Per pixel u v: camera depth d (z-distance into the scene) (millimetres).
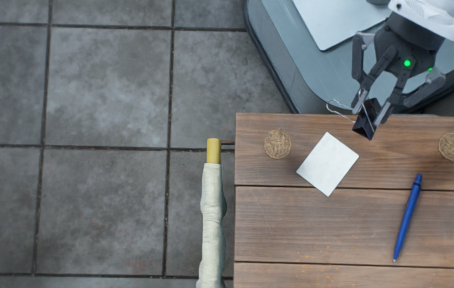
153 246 2132
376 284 1378
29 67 2216
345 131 1424
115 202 2152
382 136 1422
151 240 2135
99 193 2157
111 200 2153
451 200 1402
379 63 1184
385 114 1215
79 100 2201
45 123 2193
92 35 2232
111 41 2229
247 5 2176
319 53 1906
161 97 2201
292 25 1918
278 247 1389
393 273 1381
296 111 2149
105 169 2168
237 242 1391
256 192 1406
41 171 2172
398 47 1177
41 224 2143
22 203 2152
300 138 1422
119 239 2135
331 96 1888
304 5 1916
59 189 2159
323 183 1406
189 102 2198
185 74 2212
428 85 1182
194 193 2155
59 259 2127
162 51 2223
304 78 1896
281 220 1397
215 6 2244
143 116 2192
